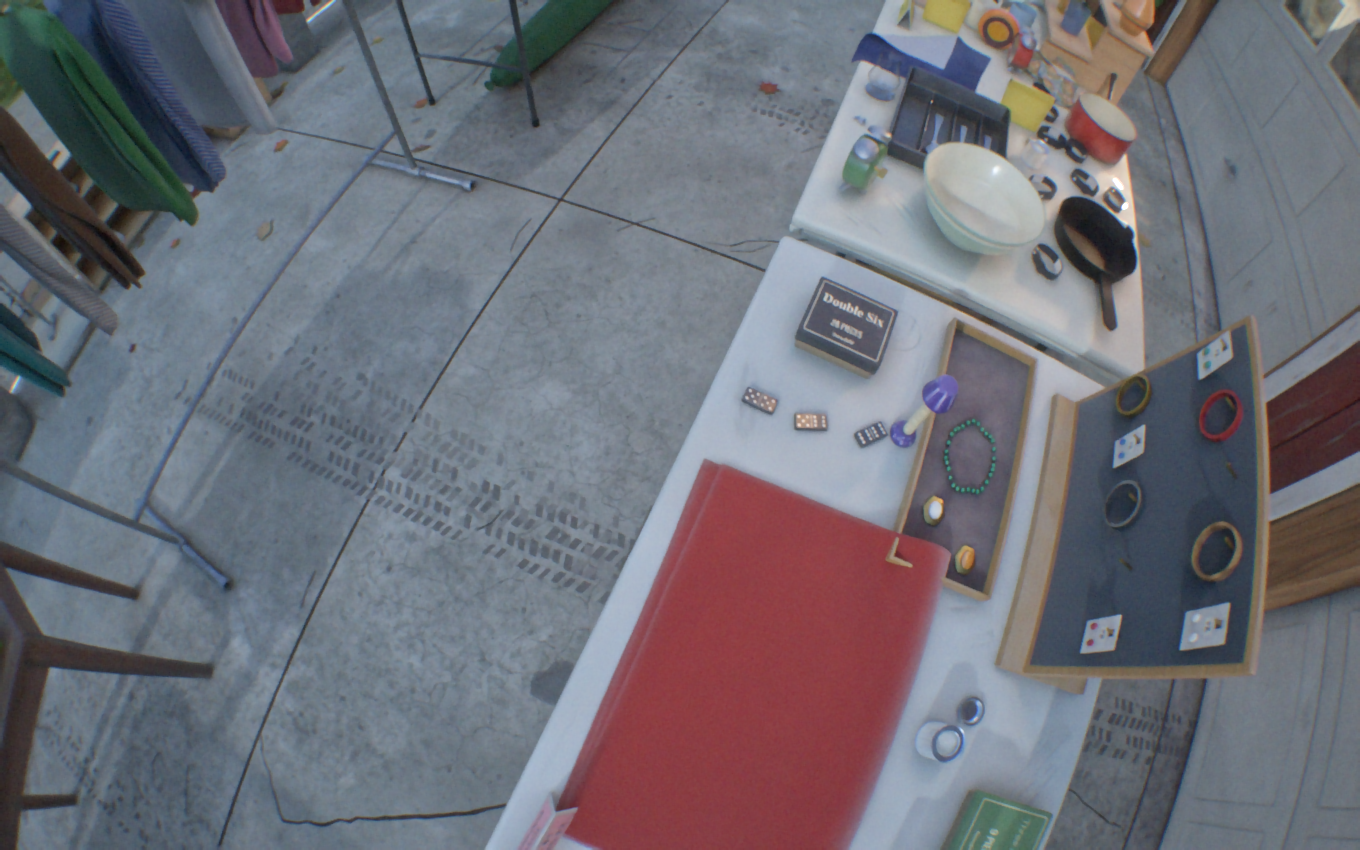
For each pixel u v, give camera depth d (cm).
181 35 81.5
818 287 88.7
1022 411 86.8
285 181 202.3
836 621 74.7
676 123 210.6
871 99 114.8
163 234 194.8
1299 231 134.5
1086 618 63.4
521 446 161.5
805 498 81.0
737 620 74.8
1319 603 94.8
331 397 165.9
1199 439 55.8
